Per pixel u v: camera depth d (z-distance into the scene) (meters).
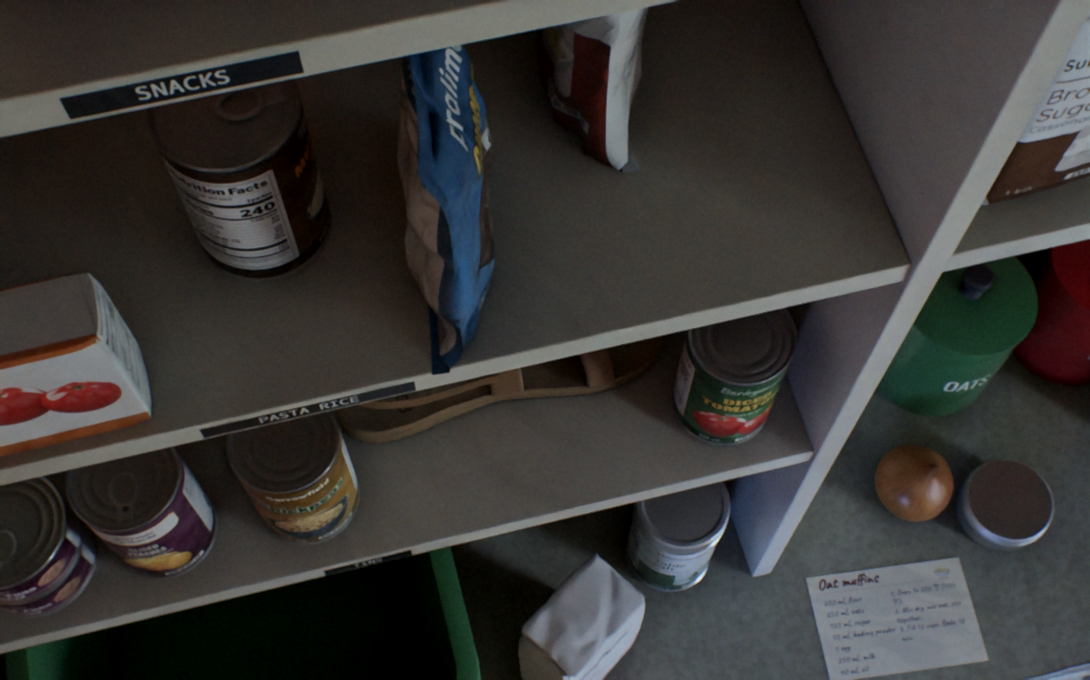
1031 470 1.268
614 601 1.086
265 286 0.724
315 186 0.692
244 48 0.444
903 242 0.731
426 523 0.956
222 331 0.712
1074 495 1.296
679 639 1.238
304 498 0.868
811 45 0.791
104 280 0.726
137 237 0.738
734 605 1.252
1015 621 1.242
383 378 0.699
